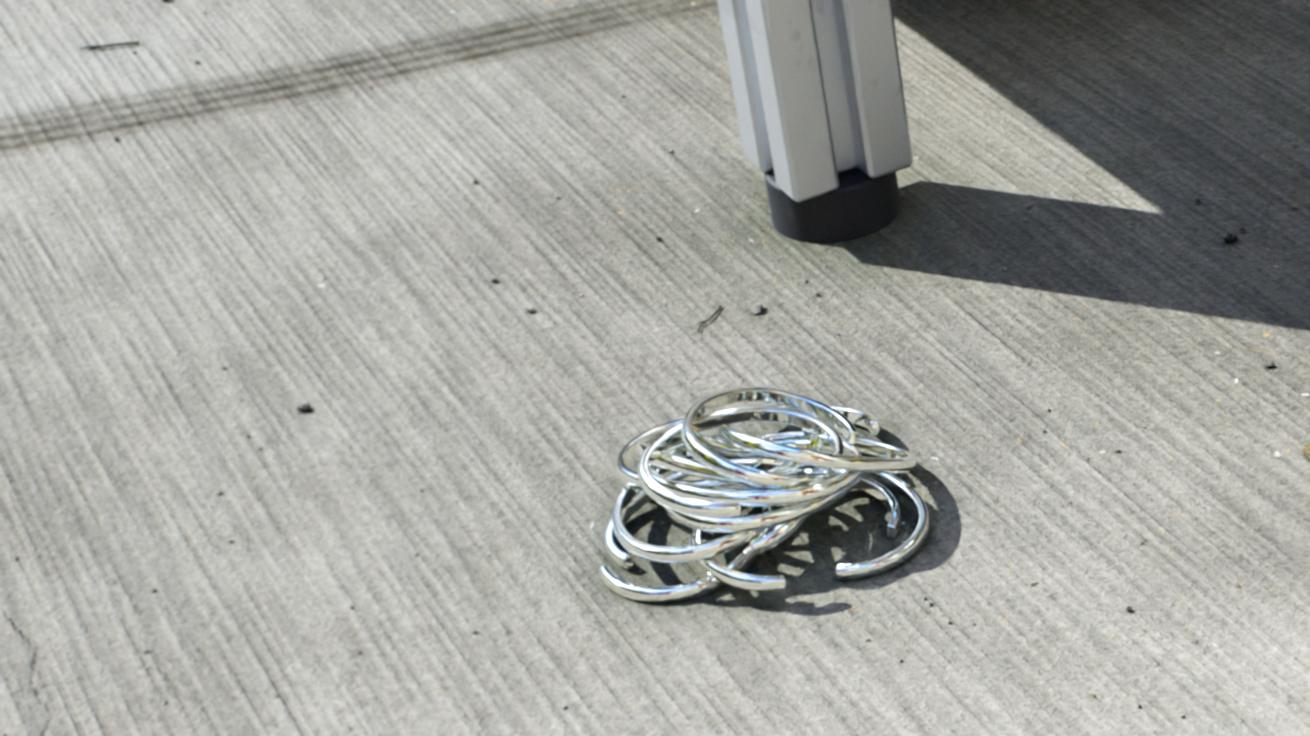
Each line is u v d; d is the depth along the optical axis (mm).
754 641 762
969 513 808
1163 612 759
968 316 908
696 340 909
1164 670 737
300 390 900
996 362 882
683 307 928
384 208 1010
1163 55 1072
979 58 1083
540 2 1166
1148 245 941
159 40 1162
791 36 911
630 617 777
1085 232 952
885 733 723
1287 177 976
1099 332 893
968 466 830
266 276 971
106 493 855
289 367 914
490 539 816
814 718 731
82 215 1024
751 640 763
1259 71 1053
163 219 1016
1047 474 823
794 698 739
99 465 870
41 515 847
